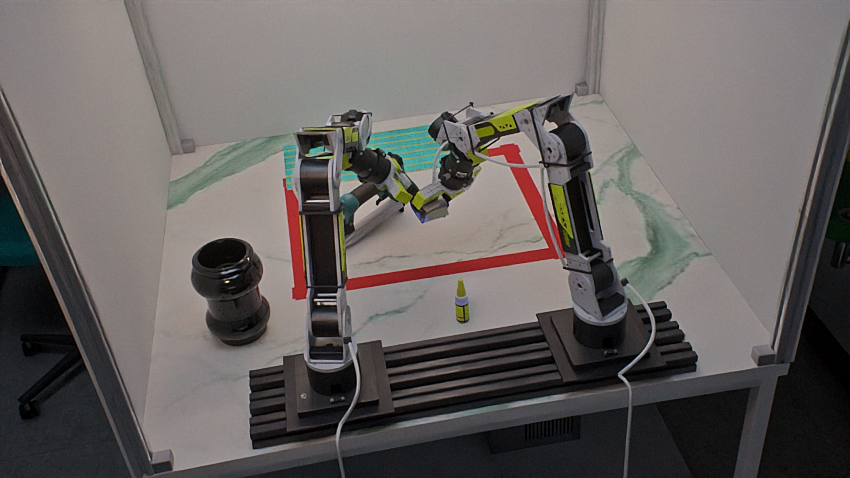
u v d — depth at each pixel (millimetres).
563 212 1548
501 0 2337
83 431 2823
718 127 1806
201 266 1695
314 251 1562
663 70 2038
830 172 1425
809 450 2584
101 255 1562
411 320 1831
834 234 2056
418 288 1909
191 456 1596
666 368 1659
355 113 1771
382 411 1581
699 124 1892
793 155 1545
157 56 2274
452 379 1671
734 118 1734
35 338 3030
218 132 2424
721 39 1740
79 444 2784
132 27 2193
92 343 1387
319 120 2452
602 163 2240
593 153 2279
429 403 1603
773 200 1635
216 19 2242
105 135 1735
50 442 2800
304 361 1672
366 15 2298
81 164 1538
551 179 1543
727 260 1863
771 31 1557
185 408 1686
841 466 2539
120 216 1739
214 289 1693
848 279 2656
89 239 1507
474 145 1686
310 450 1604
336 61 2358
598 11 2377
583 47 2458
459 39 2380
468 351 1709
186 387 1728
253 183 2277
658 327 1710
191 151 2413
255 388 1671
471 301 1864
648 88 2144
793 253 1540
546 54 2451
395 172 1820
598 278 1591
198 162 2374
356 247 2038
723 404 2728
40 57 1426
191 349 1810
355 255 2014
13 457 2767
